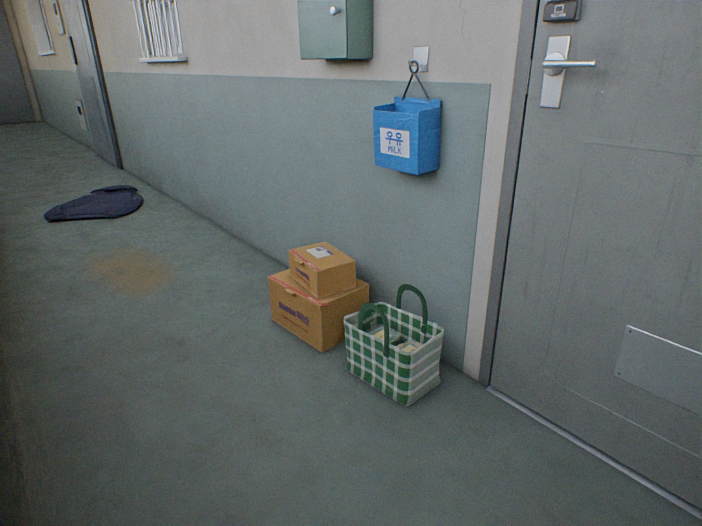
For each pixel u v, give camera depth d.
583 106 1.067
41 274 2.418
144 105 3.678
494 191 1.317
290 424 1.391
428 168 1.420
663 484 1.152
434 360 1.489
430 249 1.577
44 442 1.340
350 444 1.315
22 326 1.939
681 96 0.917
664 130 0.954
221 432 1.366
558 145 1.137
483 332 1.489
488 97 1.252
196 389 1.547
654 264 1.036
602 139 1.052
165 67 3.102
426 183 1.512
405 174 1.577
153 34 3.187
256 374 1.617
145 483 1.204
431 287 1.622
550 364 1.321
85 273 2.421
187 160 3.231
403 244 1.679
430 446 1.304
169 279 2.338
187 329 1.897
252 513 1.119
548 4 1.045
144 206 3.542
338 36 1.493
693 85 0.897
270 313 2.007
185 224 3.132
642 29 0.939
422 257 1.618
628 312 1.109
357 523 1.091
